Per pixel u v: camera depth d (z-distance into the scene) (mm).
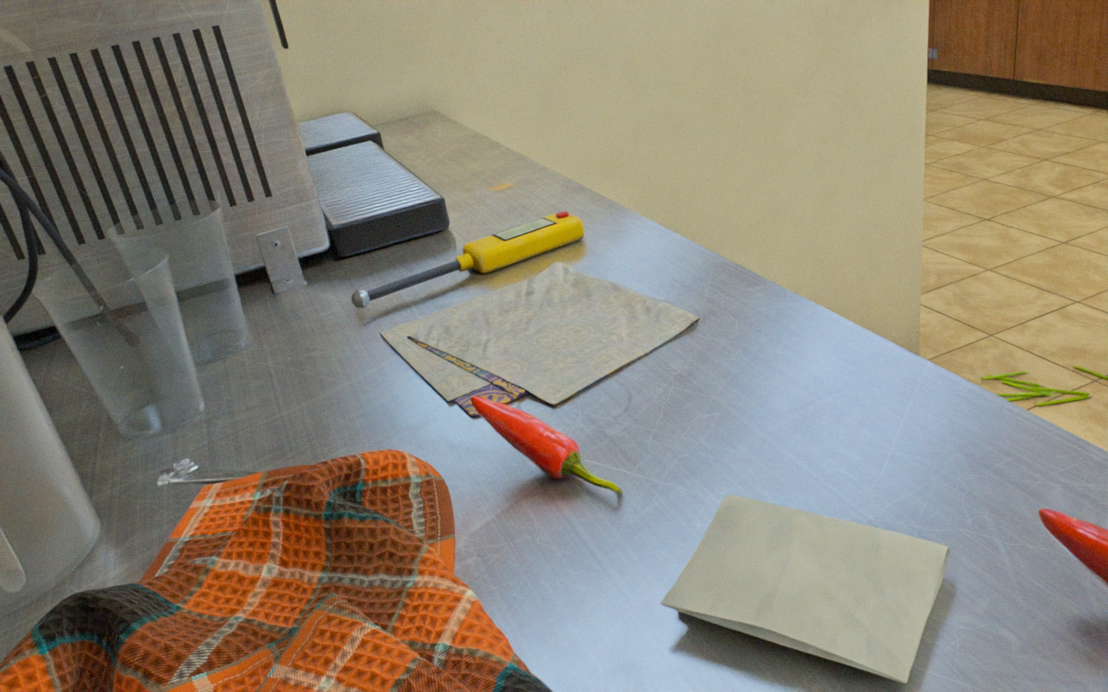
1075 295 2460
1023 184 3270
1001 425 468
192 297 838
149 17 726
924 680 334
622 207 886
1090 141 3580
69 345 780
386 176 996
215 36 750
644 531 436
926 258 2825
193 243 802
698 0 1609
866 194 1924
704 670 354
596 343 617
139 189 769
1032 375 2139
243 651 398
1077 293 2468
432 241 882
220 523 493
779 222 1860
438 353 643
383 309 743
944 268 2740
